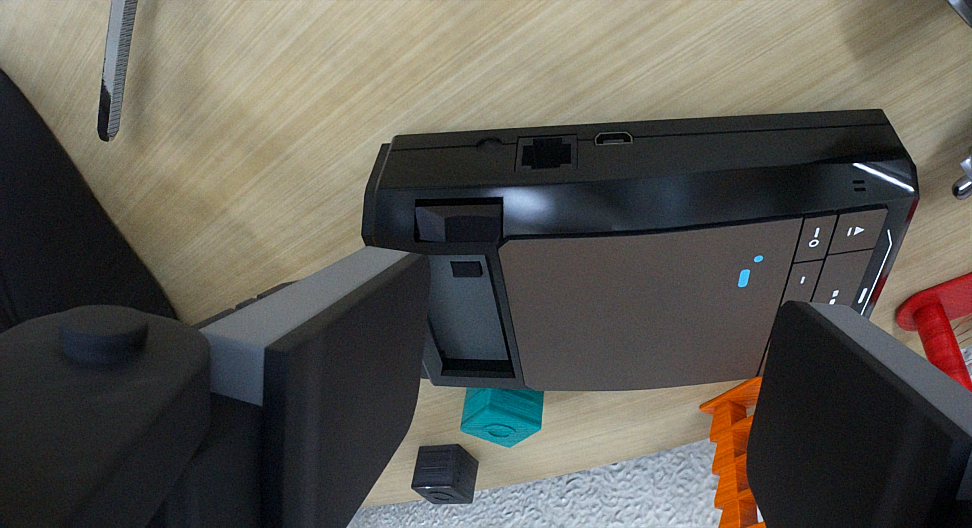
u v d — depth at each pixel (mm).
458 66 130
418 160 132
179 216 181
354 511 52
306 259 182
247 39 135
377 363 55
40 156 161
